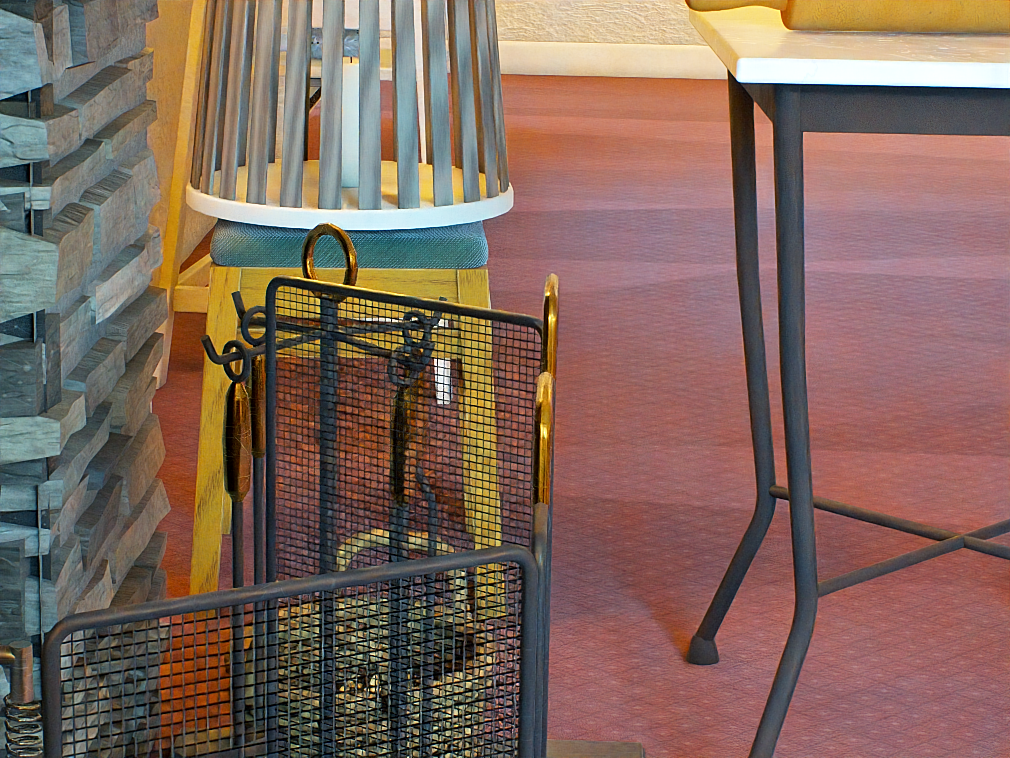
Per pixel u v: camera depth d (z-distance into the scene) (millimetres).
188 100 4007
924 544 3312
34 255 1932
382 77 4003
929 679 2810
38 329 1959
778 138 2239
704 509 3451
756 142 7013
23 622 2006
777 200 2261
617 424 3899
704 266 5189
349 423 3872
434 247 2889
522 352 4377
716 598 2813
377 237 2890
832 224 5715
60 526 2043
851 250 5401
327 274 2892
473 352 2913
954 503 3506
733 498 3507
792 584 3135
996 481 3622
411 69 2843
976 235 5617
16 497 1986
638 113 7573
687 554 3248
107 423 2173
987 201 6085
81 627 1023
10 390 1953
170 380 4125
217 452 2919
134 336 2298
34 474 1976
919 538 3338
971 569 3210
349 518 3374
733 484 3577
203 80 2947
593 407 4002
